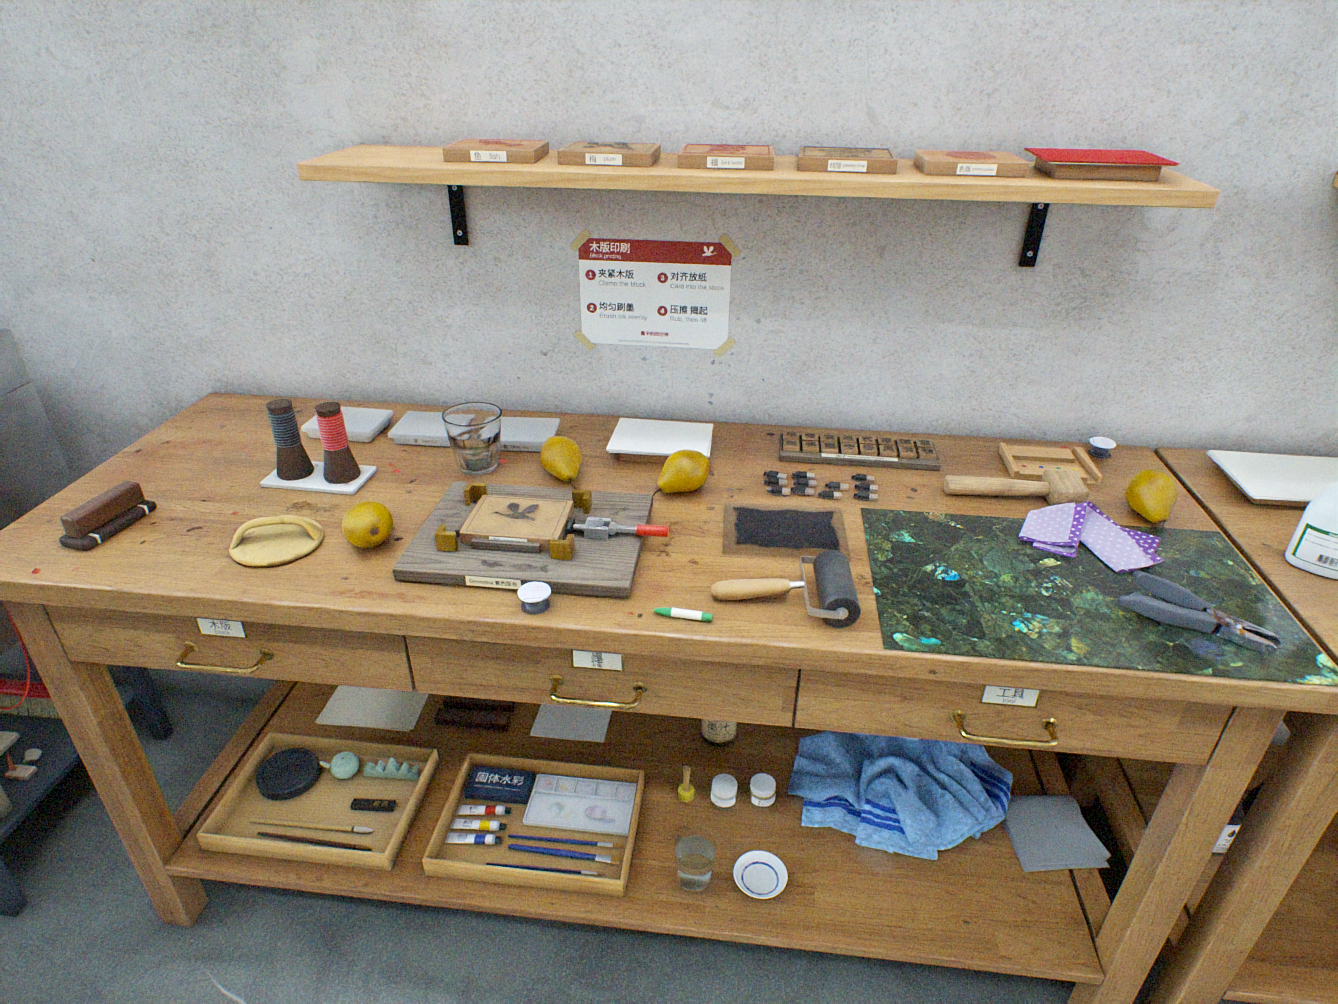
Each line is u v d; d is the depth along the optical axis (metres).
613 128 1.257
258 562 1.071
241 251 1.426
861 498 1.234
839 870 1.414
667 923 1.329
